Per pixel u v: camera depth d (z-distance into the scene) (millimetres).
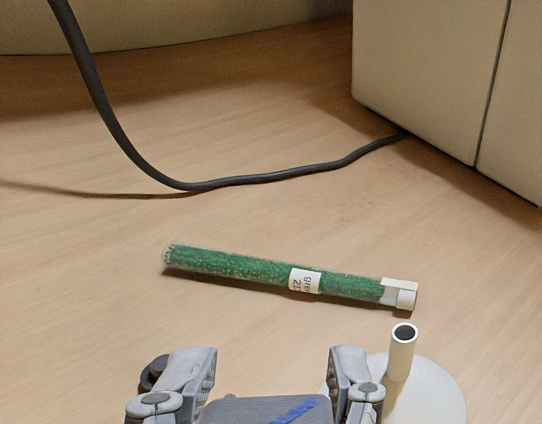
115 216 327
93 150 364
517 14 359
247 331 290
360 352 202
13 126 363
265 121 437
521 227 420
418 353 307
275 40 544
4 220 309
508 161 423
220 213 349
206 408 99
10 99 381
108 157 362
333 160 422
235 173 382
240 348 282
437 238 384
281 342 290
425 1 390
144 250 313
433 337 318
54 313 274
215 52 497
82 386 251
